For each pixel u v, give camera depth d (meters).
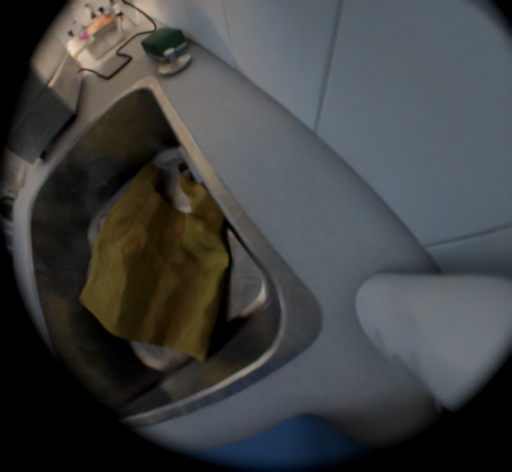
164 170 0.363
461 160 0.070
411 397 0.081
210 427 0.076
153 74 0.240
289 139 0.178
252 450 0.054
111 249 0.210
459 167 0.073
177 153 0.373
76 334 0.130
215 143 0.178
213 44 0.219
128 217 0.253
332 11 0.075
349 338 0.112
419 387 0.084
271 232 0.146
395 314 0.067
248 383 0.098
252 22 0.129
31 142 0.150
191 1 0.170
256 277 0.286
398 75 0.074
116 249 0.214
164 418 0.073
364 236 0.142
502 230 0.059
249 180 0.163
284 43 0.123
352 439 0.068
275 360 0.107
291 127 0.183
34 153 0.165
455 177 0.078
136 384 0.148
